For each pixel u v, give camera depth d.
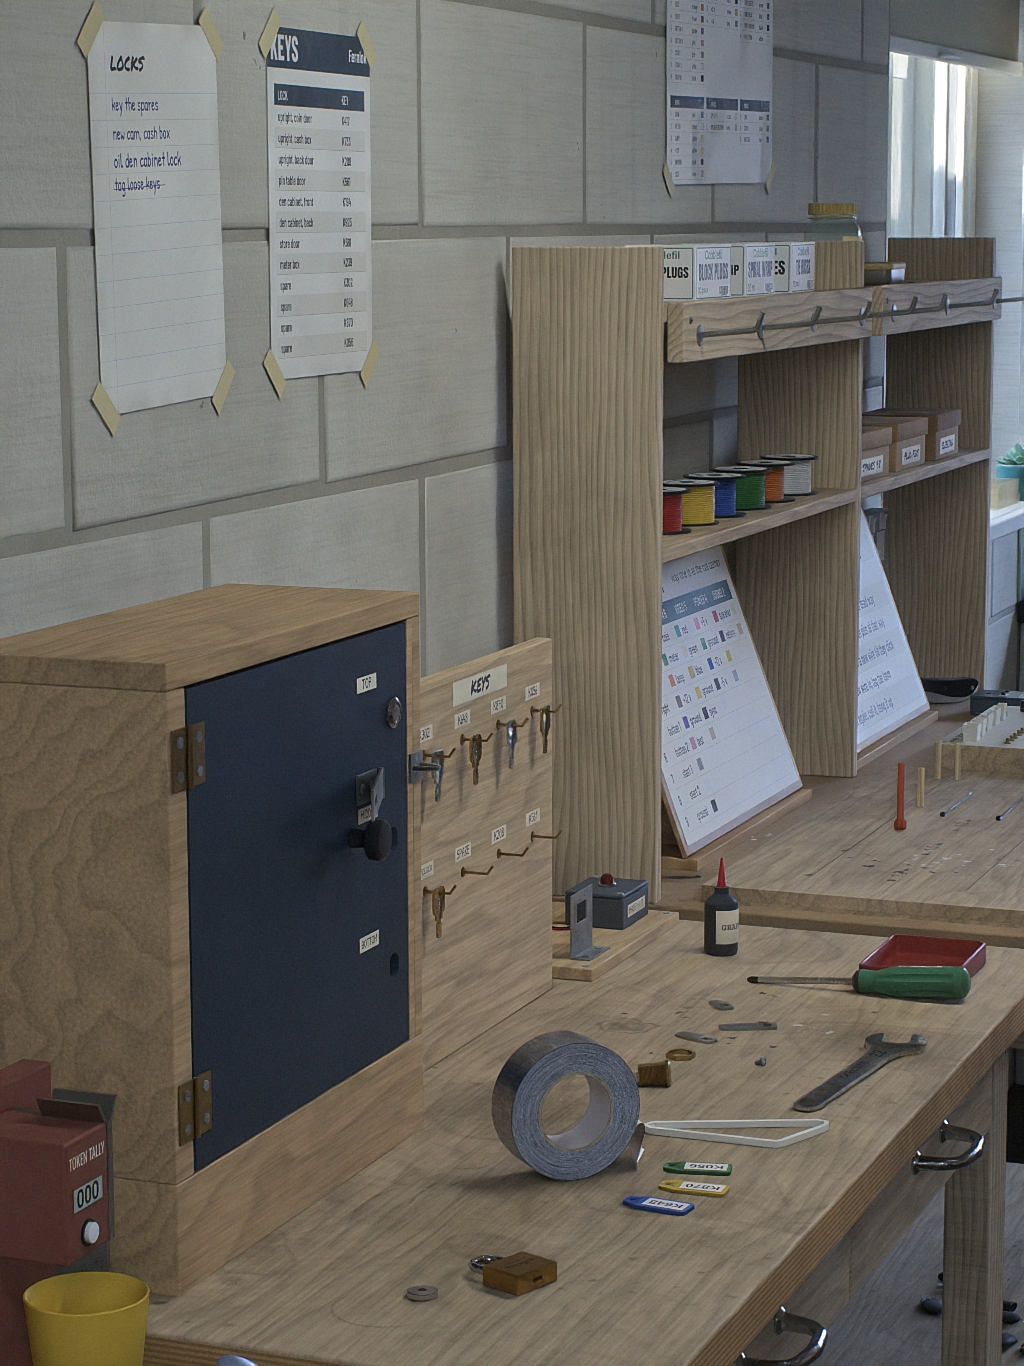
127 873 1.932
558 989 2.749
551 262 3.032
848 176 4.262
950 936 2.975
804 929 3.030
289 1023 2.097
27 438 2.237
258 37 2.547
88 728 1.928
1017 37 5.595
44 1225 1.684
